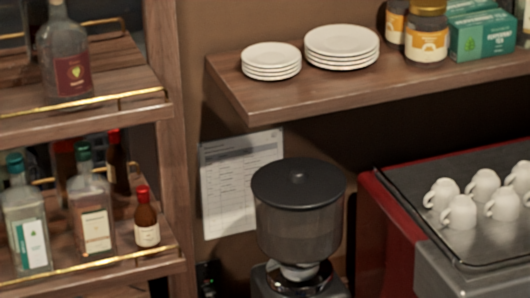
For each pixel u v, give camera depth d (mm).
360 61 2067
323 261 2187
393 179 2316
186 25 2128
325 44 2112
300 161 2128
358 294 2492
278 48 2107
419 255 2106
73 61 1904
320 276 2143
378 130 2417
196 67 2181
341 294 2139
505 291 1998
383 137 2431
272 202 2002
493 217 2172
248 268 2478
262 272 2206
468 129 2506
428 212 2199
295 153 2368
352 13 2247
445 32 2063
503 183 2289
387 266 2282
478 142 2536
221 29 2159
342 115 2363
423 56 2073
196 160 2288
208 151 2285
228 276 2469
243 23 2170
